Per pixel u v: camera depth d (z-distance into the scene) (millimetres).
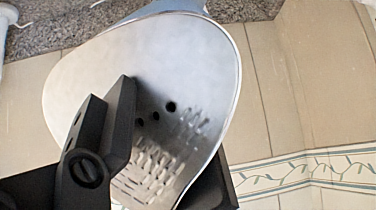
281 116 468
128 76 93
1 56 392
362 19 243
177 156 90
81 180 50
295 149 454
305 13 377
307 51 398
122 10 492
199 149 87
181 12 87
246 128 462
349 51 283
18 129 454
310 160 433
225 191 86
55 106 107
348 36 279
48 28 483
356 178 291
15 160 440
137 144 95
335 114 340
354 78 283
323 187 392
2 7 386
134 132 94
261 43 501
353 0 250
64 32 481
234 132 460
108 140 63
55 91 107
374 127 252
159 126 91
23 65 485
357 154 289
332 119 350
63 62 103
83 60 99
